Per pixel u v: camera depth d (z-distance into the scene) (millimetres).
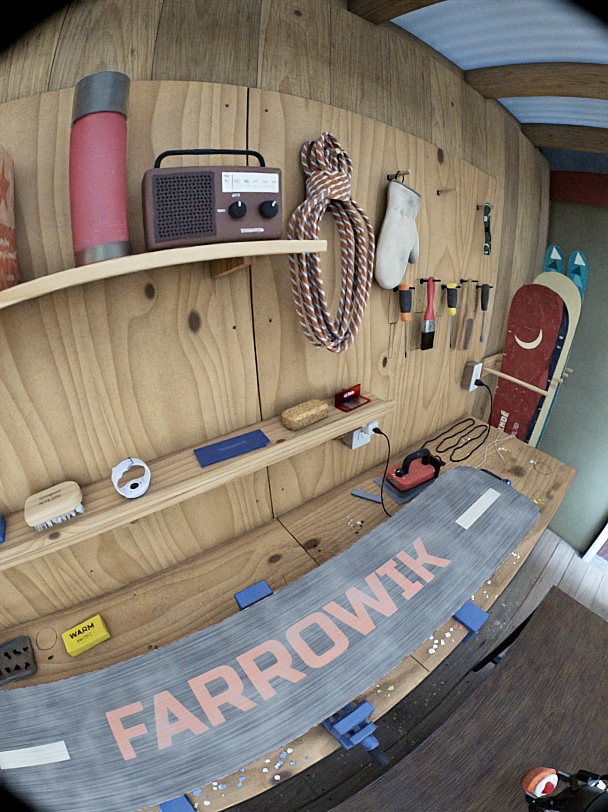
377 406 767
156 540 679
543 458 1132
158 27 218
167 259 307
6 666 364
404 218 670
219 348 600
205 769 257
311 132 491
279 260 594
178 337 540
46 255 335
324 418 745
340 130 520
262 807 605
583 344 1425
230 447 634
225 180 367
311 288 567
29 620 497
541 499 935
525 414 1362
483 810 264
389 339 891
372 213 671
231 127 407
